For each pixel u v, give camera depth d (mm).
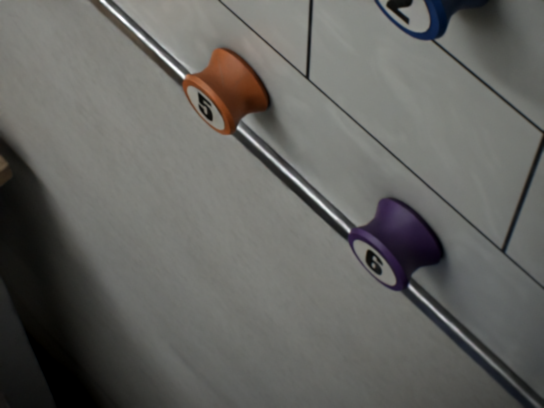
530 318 513
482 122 444
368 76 487
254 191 711
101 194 976
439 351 652
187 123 725
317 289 735
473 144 459
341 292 707
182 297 987
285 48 527
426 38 391
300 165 595
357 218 583
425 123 476
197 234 849
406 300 642
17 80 952
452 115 457
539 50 391
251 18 534
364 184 553
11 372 1442
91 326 1368
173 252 923
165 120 751
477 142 456
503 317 532
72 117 901
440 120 466
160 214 886
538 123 418
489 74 421
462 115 452
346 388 813
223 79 565
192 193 800
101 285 1192
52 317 1530
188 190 802
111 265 1106
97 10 720
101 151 899
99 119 853
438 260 537
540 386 547
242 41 556
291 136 581
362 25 466
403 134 496
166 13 602
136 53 715
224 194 754
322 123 547
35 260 1374
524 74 406
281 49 531
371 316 695
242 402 1056
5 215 1340
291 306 792
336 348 777
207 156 734
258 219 736
